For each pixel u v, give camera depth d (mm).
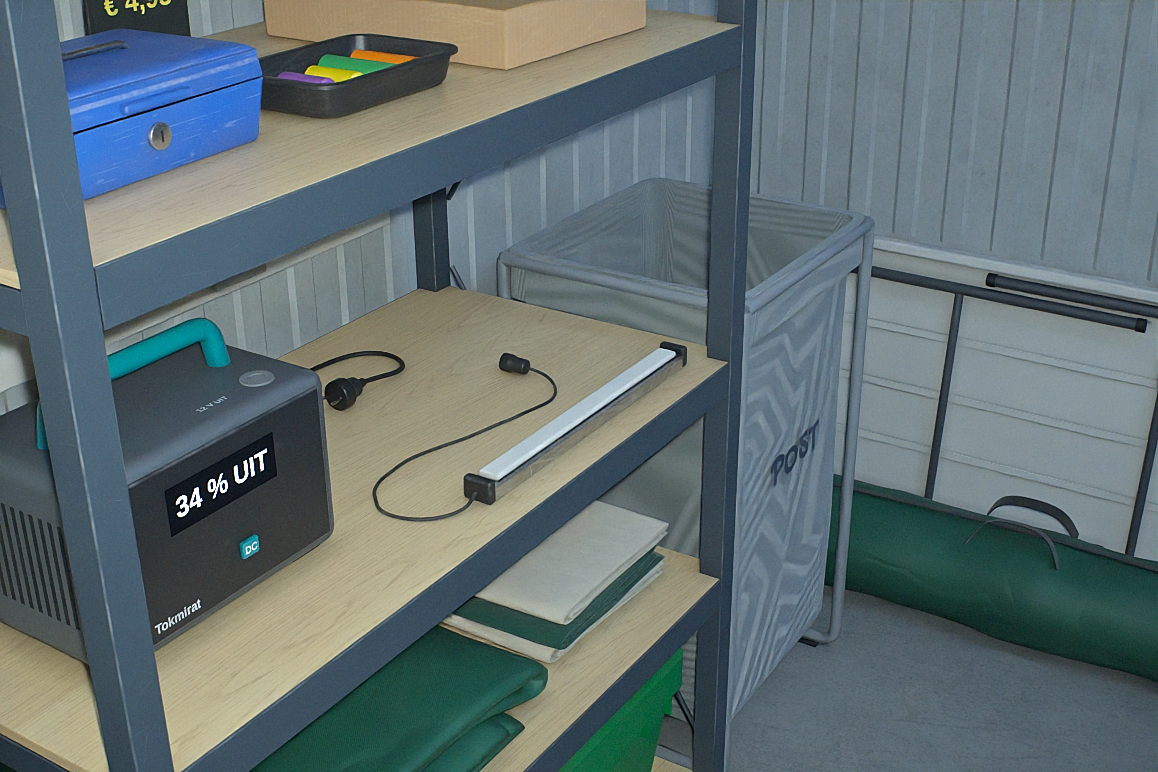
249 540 1312
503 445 1626
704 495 1925
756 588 2298
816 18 2847
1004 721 2468
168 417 1263
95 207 1057
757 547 2263
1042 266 2778
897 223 2913
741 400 2029
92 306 946
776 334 2137
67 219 913
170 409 1278
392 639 1329
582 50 1529
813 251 2157
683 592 1934
